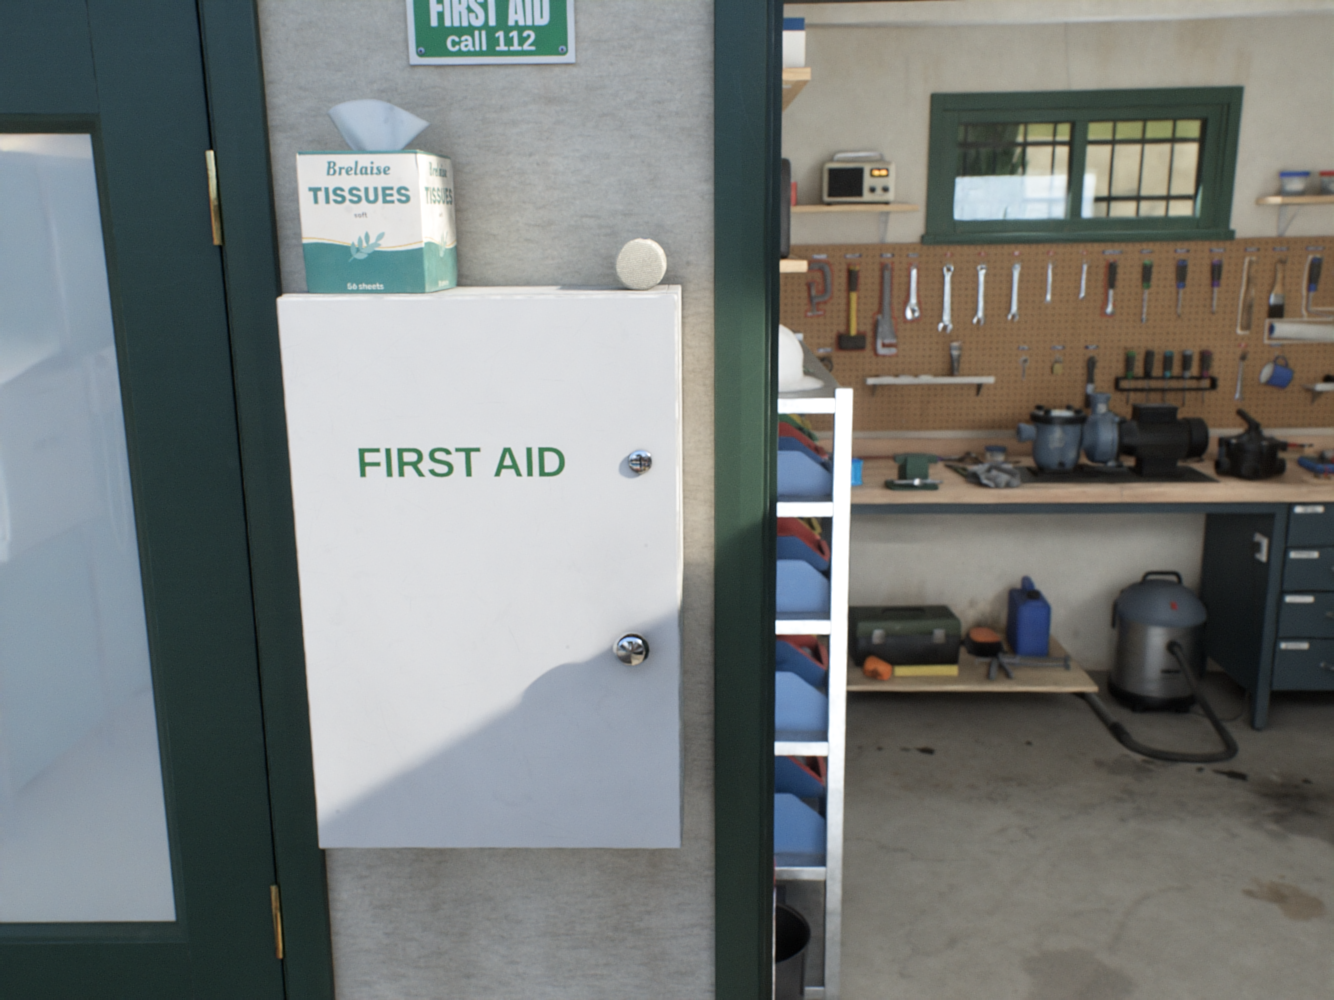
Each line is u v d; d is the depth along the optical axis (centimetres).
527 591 116.2
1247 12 415.1
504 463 113.5
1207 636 488.9
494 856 139.2
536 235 123.8
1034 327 476.5
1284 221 466.9
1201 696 440.2
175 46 121.1
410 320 110.9
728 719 133.2
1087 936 322.9
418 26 119.3
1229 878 350.7
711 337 125.5
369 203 110.9
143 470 130.7
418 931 141.6
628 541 114.8
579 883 139.6
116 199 124.5
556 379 111.7
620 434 112.6
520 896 140.2
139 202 124.5
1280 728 451.1
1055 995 299.0
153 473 130.7
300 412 113.1
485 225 123.7
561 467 113.4
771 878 143.6
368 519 115.1
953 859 361.2
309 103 121.7
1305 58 454.9
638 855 138.6
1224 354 476.6
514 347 111.1
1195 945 319.1
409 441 113.4
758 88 119.0
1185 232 466.2
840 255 472.6
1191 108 460.2
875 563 502.0
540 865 139.3
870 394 484.1
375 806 121.6
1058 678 453.8
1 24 121.2
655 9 118.8
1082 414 441.3
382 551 115.8
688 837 138.0
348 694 119.1
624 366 111.2
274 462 128.4
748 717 133.3
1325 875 352.3
